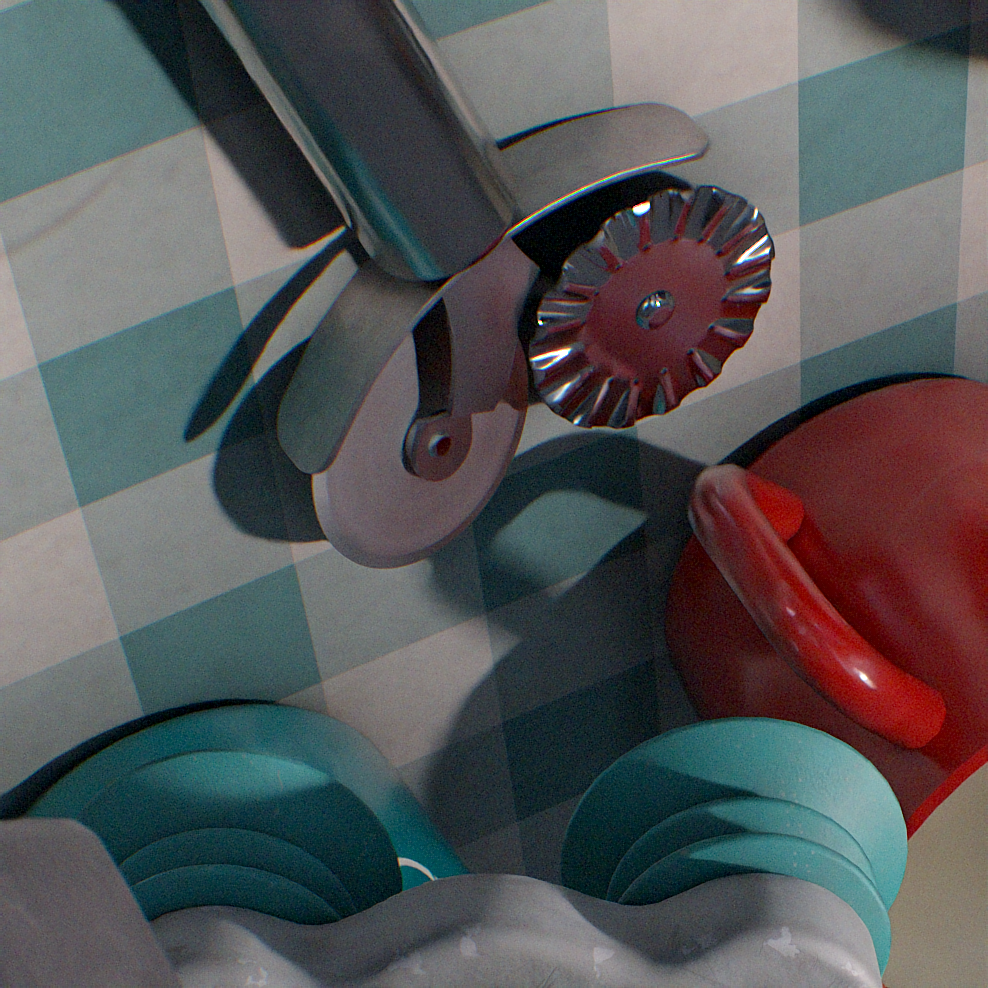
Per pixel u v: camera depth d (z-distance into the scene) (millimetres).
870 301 469
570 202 416
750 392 472
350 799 247
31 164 357
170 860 239
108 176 366
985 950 512
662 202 408
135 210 373
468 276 398
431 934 229
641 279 416
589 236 424
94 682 443
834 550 462
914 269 469
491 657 492
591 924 234
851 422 476
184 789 243
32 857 108
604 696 518
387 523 426
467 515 441
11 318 376
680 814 244
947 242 467
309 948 233
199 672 454
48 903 107
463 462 434
